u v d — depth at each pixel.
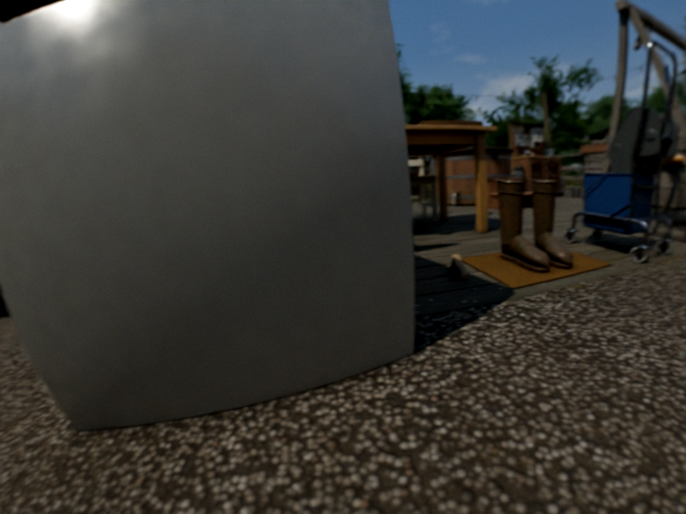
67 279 0.269
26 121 0.196
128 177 0.283
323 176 0.388
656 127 0.599
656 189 0.786
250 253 0.372
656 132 0.605
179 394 0.368
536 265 0.882
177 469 0.276
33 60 0.175
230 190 0.343
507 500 0.204
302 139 0.364
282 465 0.301
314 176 0.383
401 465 0.288
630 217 0.790
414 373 0.478
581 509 0.156
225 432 0.358
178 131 0.297
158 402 0.356
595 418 0.265
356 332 0.470
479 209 1.631
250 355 0.404
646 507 0.115
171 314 0.343
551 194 0.929
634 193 0.755
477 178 1.593
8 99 0.172
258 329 0.400
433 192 2.248
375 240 0.444
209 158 0.322
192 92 0.291
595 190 0.981
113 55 0.231
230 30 0.285
